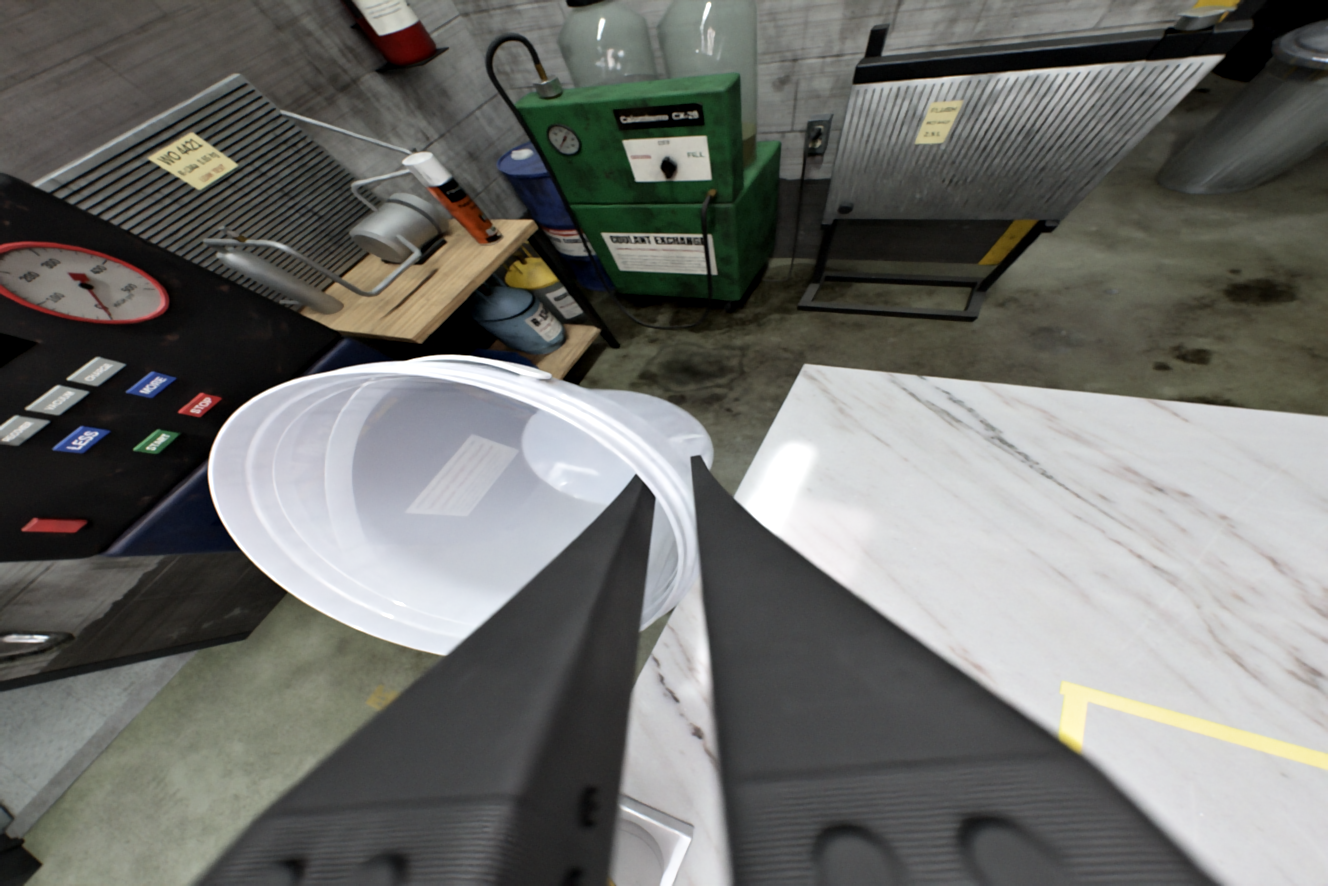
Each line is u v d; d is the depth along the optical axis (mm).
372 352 644
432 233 978
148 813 1119
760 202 1238
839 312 1553
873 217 1190
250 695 1231
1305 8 1573
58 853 1109
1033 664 435
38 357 378
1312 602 420
